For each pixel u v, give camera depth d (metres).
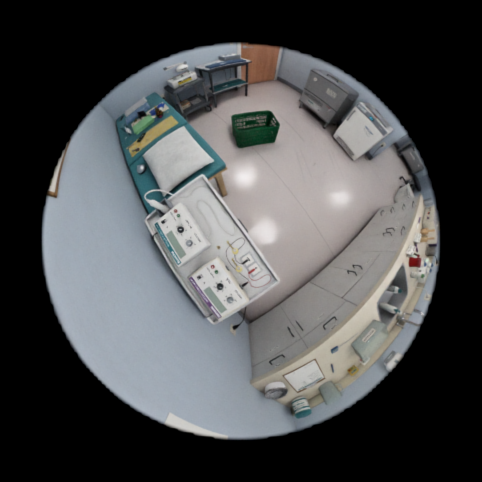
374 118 0.711
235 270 0.707
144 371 0.234
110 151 0.712
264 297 1.482
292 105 1.615
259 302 1.480
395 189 1.534
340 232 1.508
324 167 1.551
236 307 0.624
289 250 1.505
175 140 0.760
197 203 0.725
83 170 0.368
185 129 0.813
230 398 0.380
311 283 1.318
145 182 0.861
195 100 1.421
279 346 0.808
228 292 0.627
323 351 0.579
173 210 0.638
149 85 0.833
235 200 1.536
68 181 0.255
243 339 1.007
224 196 1.540
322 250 1.500
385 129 0.700
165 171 0.755
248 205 1.532
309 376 0.565
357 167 1.552
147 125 0.882
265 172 1.550
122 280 0.406
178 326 0.527
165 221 0.636
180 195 0.729
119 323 0.285
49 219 0.145
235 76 1.312
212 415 0.238
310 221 1.518
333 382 0.558
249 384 0.566
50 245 0.141
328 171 1.548
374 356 0.508
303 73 1.142
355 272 0.892
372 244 1.019
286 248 1.506
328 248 1.501
